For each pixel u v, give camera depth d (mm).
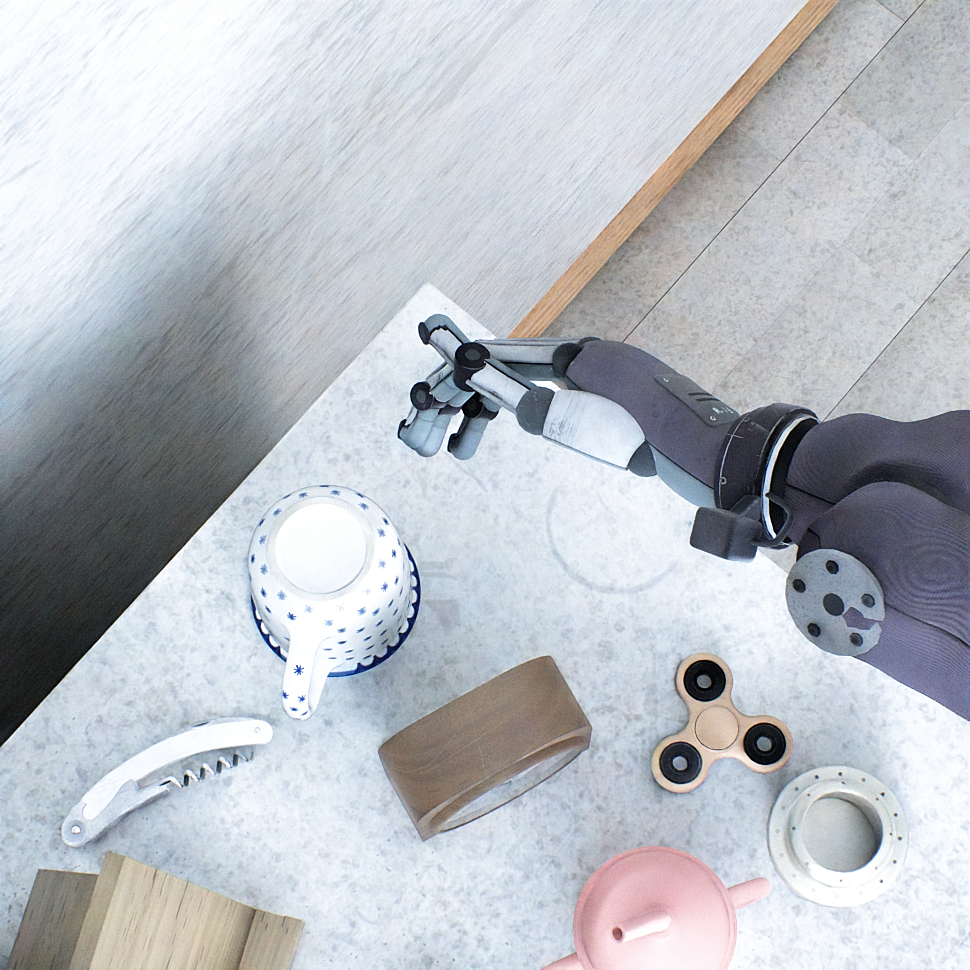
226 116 1353
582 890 1189
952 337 2336
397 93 1561
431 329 1158
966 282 2351
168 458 1682
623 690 1288
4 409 1376
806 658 1292
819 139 2391
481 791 1179
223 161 1394
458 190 1820
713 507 1118
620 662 1292
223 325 1588
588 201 2178
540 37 1731
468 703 1183
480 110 1731
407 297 1903
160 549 1815
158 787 1266
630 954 1164
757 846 1266
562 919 1257
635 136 2158
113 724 1285
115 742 1282
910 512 994
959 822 1269
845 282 2352
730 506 1100
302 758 1280
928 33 2420
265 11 1299
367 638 1241
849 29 2421
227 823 1271
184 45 1243
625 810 1271
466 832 1269
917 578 974
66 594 1701
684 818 1270
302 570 1205
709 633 1296
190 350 1568
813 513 1068
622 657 1293
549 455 1322
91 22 1140
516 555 1307
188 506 1799
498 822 1270
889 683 1288
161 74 1244
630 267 2357
